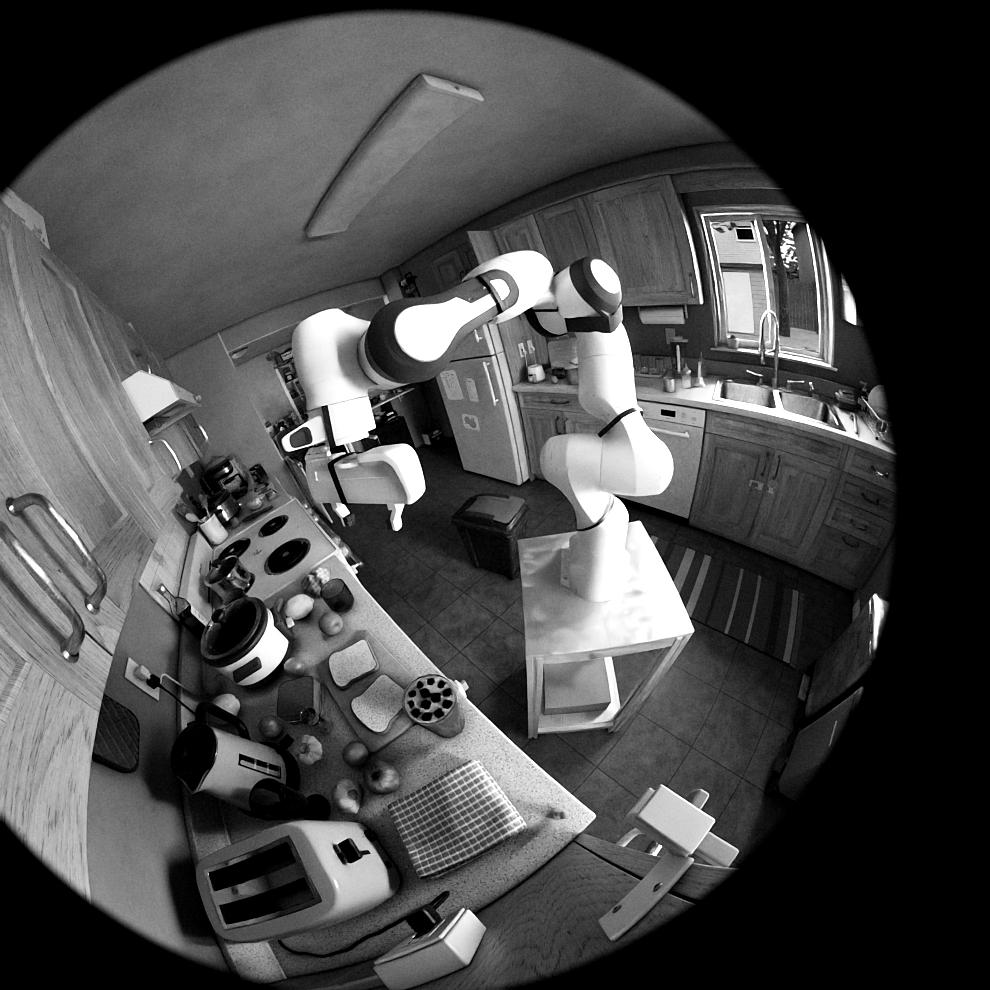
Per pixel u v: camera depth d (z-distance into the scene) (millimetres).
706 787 429
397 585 2127
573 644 534
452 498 2822
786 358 668
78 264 507
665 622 461
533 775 338
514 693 1199
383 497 401
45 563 163
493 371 2036
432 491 3064
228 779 329
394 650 666
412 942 79
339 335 341
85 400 358
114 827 166
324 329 331
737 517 1064
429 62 236
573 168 936
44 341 241
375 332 288
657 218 751
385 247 2118
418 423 4123
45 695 96
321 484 463
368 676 609
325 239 1540
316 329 329
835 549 479
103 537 292
